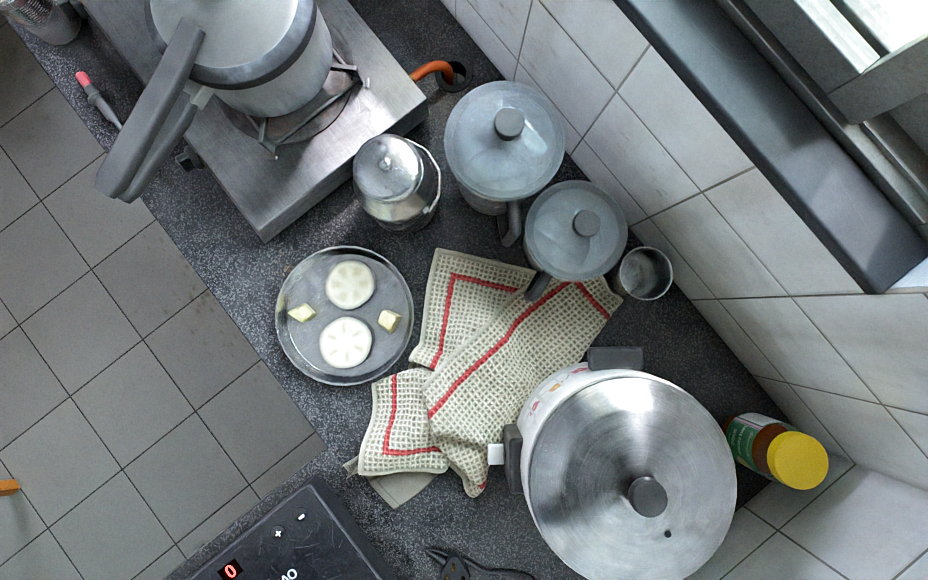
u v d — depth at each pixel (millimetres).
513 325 735
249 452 1546
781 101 418
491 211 696
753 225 493
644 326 750
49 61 792
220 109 692
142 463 1546
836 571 547
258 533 673
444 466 711
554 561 725
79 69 790
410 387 716
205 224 769
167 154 548
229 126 690
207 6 503
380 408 734
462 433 679
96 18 704
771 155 414
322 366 749
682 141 500
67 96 787
